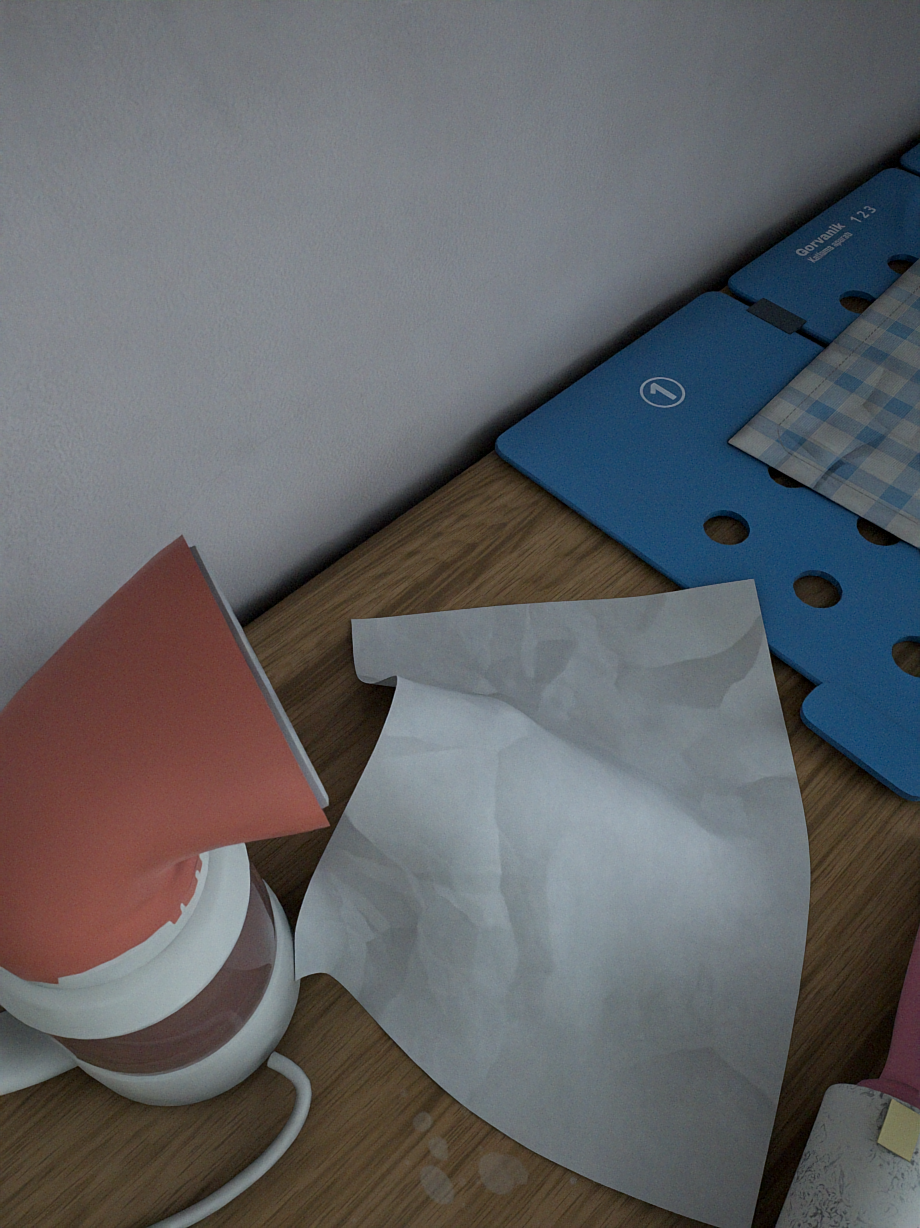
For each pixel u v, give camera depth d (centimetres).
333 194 42.3
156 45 33.1
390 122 42.2
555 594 54.0
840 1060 39.9
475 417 60.0
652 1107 38.9
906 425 59.8
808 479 57.2
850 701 48.4
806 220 76.4
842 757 47.9
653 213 60.7
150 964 30.3
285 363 46.2
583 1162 37.8
